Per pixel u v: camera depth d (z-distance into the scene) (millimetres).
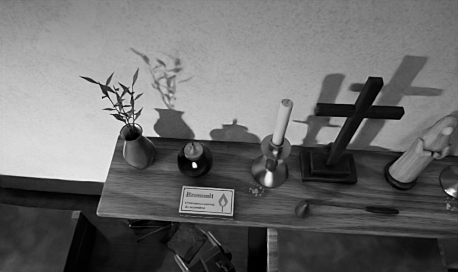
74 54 628
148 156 752
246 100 705
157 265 1068
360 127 758
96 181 1107
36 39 601
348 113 608
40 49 622
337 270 982
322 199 764
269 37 564
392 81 630
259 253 1723
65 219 970
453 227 730
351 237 1033
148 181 783
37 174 1094
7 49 626
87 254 1046
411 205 757
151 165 805
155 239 1110
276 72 631
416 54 571
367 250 1012
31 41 606
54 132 867
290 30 549
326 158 767
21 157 1000
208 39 576
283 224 733
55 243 933
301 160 796
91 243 1073
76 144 911
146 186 777
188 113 758
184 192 746
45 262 906
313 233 1038
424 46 555
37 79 695
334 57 591
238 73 640
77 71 667
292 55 593
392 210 736
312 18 527
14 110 795
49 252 920
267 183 774
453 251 1506
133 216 744
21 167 1059
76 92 723
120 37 586
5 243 930
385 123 740
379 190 776
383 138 788
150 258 1079
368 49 571
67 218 971
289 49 582
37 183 1157
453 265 1713
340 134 676
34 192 1193
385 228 730
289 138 816
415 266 987
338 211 749
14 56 641
